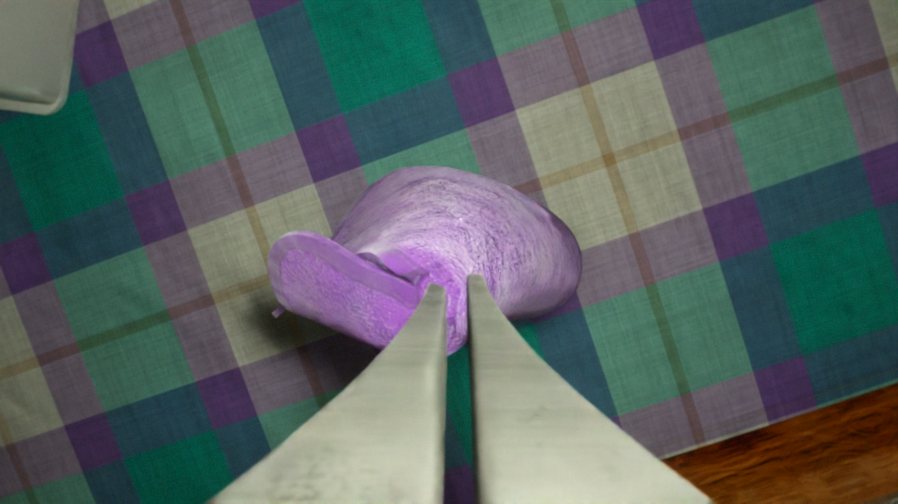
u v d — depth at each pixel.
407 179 0.234
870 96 0.397
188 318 0.437
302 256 0.146
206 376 0.440
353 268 0.136
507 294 0.173
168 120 0.425
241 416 0.441
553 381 0.085
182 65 0.421
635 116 0.407
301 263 0.147
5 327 0.446
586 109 0.408
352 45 0.414
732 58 0.400
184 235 0.432
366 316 0.141
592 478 0.064
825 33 0.395
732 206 0.409
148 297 0.438
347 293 0.141
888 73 0.395
